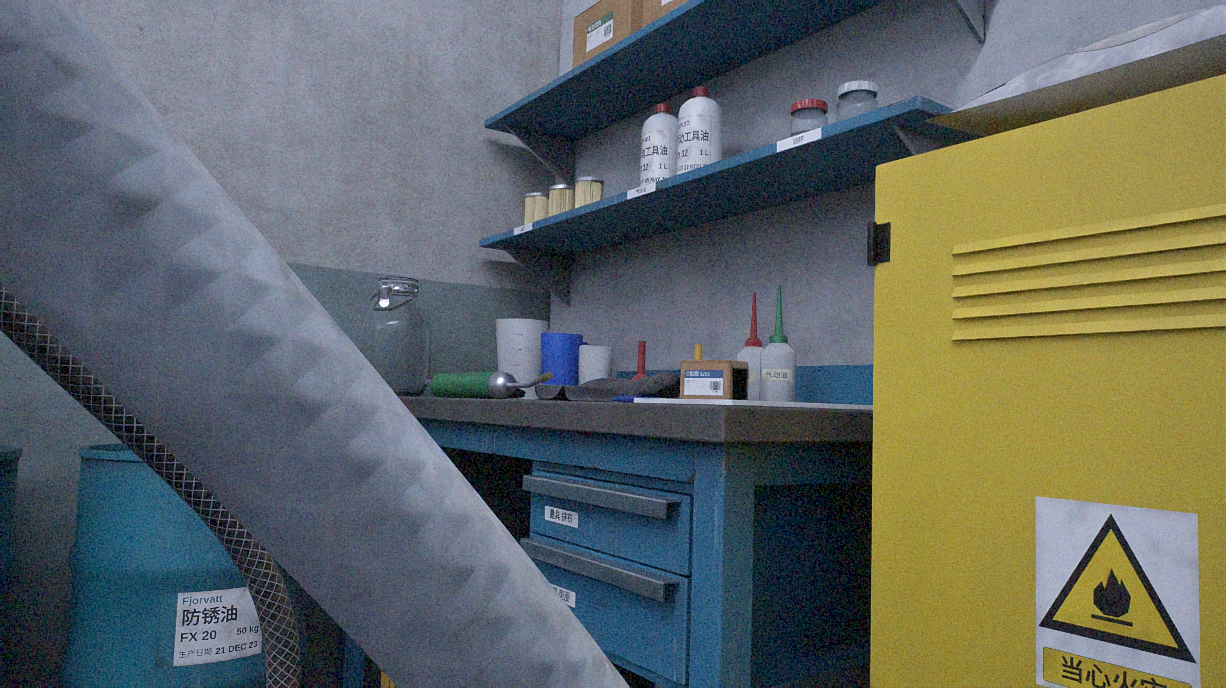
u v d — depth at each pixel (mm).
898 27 1434
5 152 58
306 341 70
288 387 68
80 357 65
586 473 1145
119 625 1372
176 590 1383
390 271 2081
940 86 1359
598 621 1085
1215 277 659
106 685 1359
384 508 72
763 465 933
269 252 72
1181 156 684
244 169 1892
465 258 2200
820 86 1572
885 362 909
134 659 1366
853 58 1511
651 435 951
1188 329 672
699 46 1660
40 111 59
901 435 886
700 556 913
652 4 1655
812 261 1560
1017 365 787
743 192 1544
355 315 2026
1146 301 695
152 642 1371
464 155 2210
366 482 71
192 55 1839
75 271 61
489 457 2219
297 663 460
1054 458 753
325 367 70
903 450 883
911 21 1413
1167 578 672
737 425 865
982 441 811
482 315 2223
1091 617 717
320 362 70
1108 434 717
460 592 75
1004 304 801
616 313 2078
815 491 1050
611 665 91
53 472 1664
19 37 59
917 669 853
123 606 1373
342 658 1877
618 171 2112
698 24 1565
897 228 908
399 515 73
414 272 2117
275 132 1934
